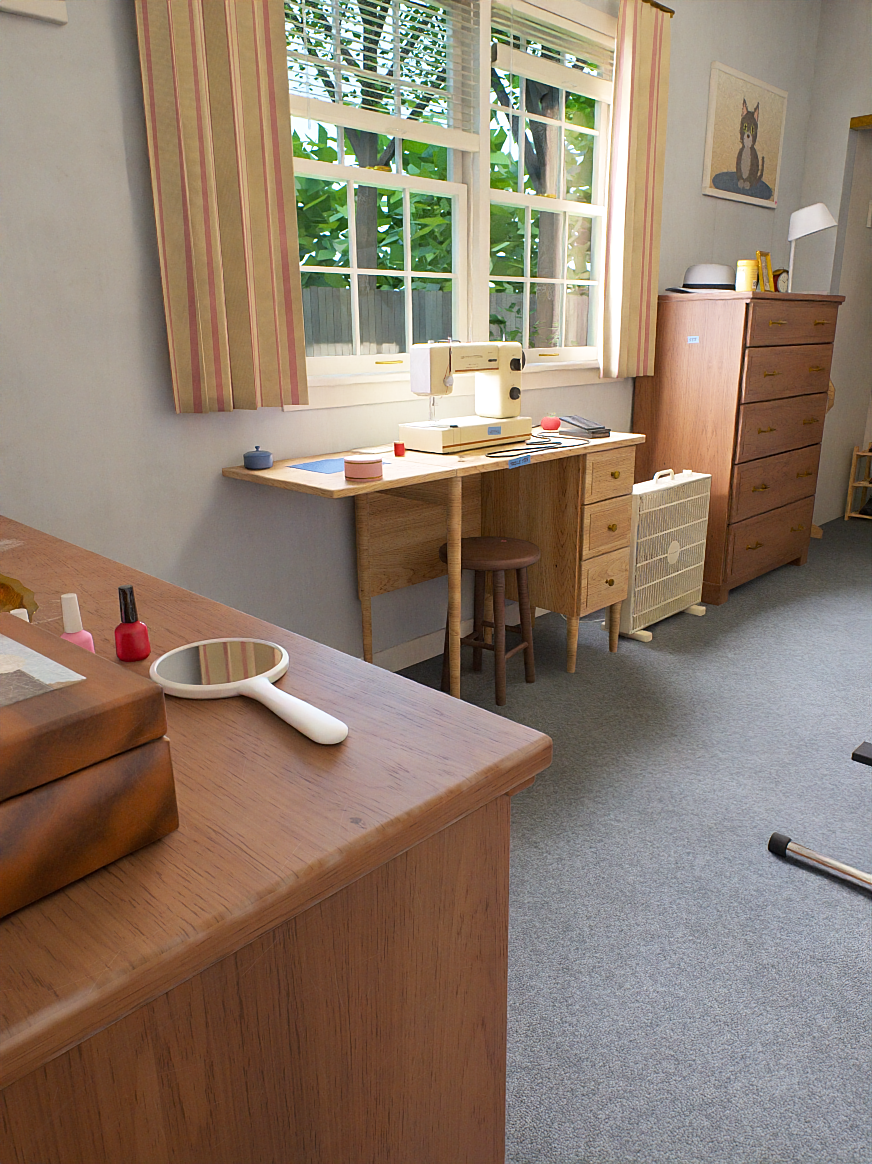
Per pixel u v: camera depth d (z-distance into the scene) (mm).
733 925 1593
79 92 1772
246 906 423
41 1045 355
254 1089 472
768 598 3501
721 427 3241
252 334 2091
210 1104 451
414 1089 584
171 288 1954
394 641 2781
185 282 1942
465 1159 652
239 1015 453
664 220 3411
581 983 1457
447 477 2106
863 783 2081
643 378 3434
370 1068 544
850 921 1600
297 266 2118
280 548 2377
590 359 3323
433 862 548
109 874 447
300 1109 503
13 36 1667
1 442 1800
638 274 3184
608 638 3073
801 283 4314
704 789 2063
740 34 3537
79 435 1915
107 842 444
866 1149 1157
